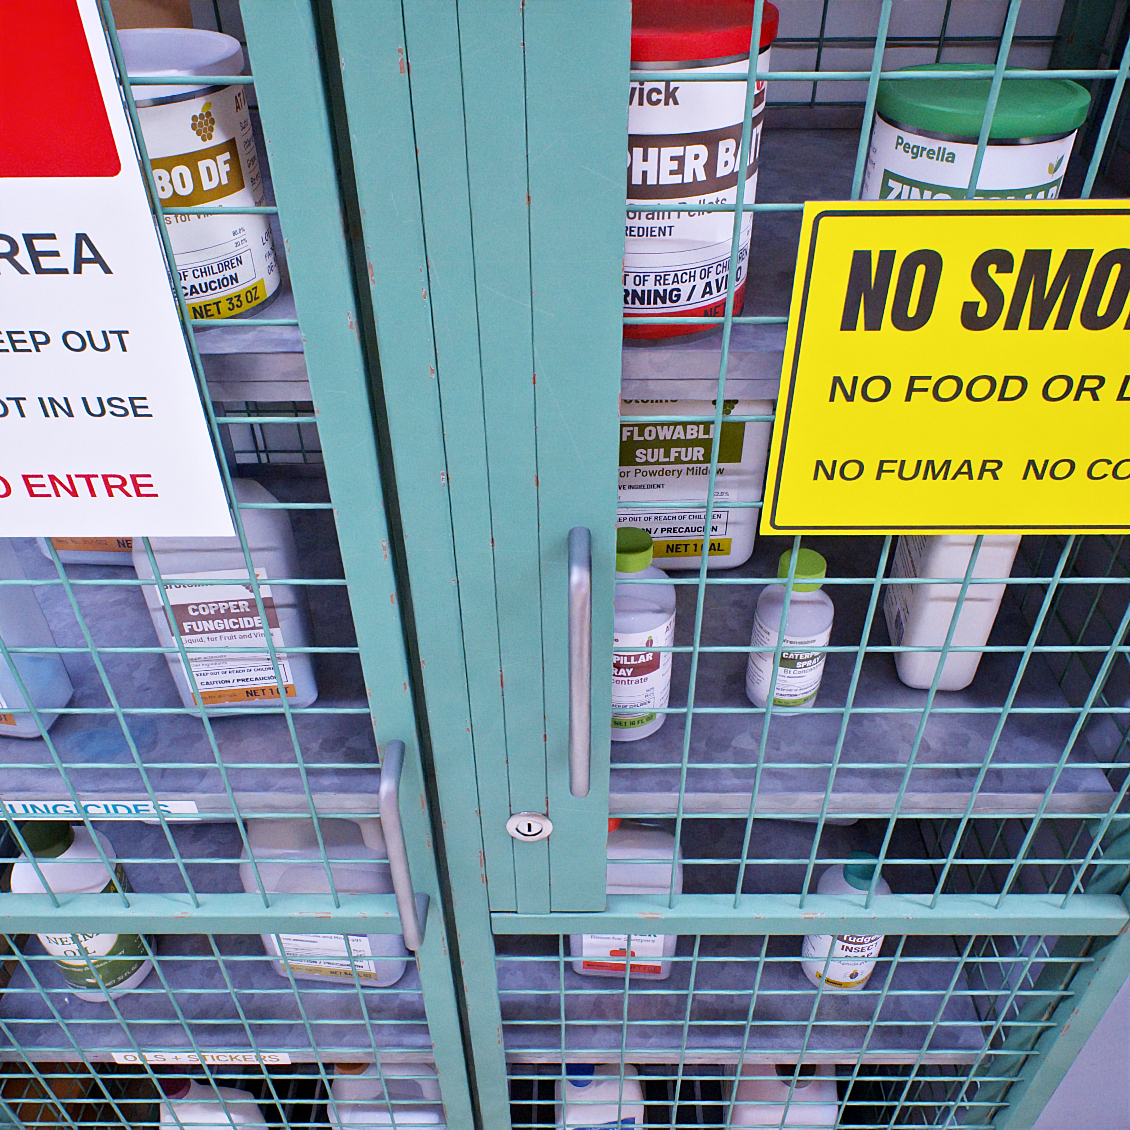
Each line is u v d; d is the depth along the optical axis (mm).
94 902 754
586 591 496
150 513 520
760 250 663
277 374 530
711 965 1063
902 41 856
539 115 399
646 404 842
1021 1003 1034
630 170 500
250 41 383
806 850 1171
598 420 484
